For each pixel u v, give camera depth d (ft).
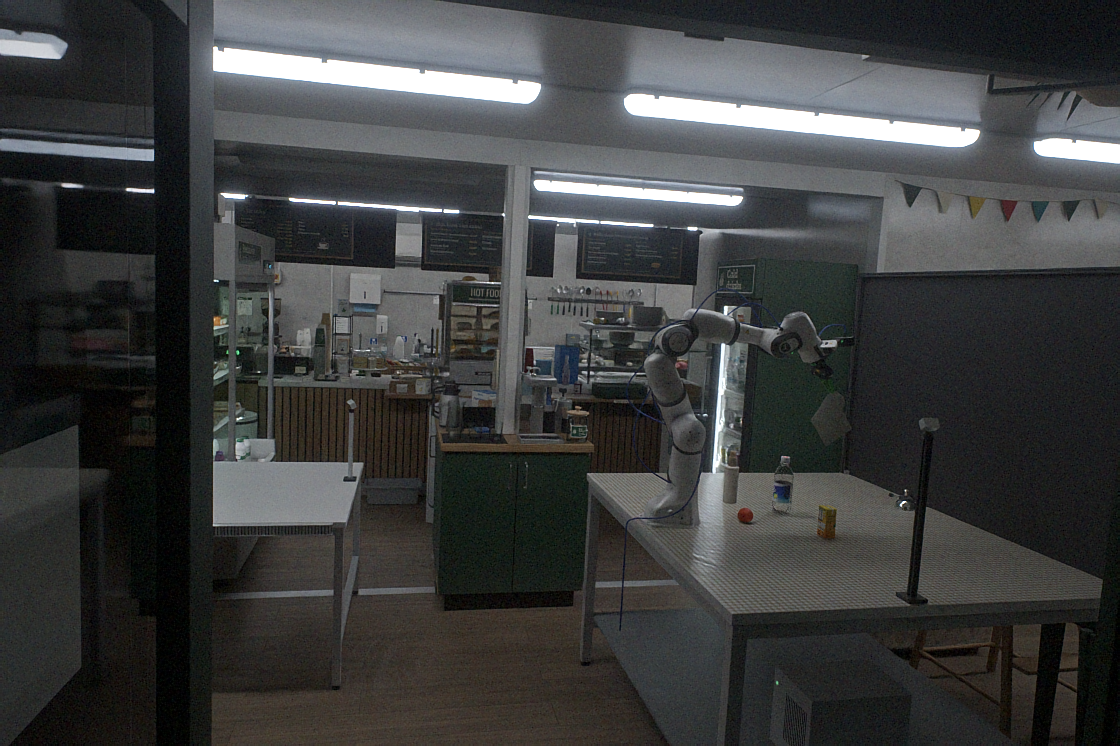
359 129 12.678
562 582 13.370
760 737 8.453
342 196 20.559
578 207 21.890
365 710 9.966
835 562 7.924
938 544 8.726
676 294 30.519
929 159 13.245
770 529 8.960
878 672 8.319
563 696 10.555
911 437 10.718
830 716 7.700
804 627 6.690
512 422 13.681
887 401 11.251
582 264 22.117
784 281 15.043
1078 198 15.631
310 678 10.696
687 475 8.876
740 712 6.646
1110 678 4.405
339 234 20.677
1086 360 8.080
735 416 16.221
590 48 8.187
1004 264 15.458
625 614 11.515
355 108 11.586
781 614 6.587
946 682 11.542
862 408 11.836
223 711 9.789
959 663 12.190
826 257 16.689
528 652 11.783
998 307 9.257
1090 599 7.303
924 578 7.592
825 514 8.710
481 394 14.833
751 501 10.176
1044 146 11.064
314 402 19.508
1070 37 3.680
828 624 6.740
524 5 3.245
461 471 12.781
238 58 8.660
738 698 6.626
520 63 8.855
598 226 22.145
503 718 9.940
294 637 11.892
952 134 10.579
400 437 20.013
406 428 20.019
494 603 13.298
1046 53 3.664
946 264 15.192
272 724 9.556
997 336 9.259
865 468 11.724
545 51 8.368
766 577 7.385
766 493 10.646
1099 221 15.794
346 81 9.047
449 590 12.972
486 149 13.131
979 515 9.464
